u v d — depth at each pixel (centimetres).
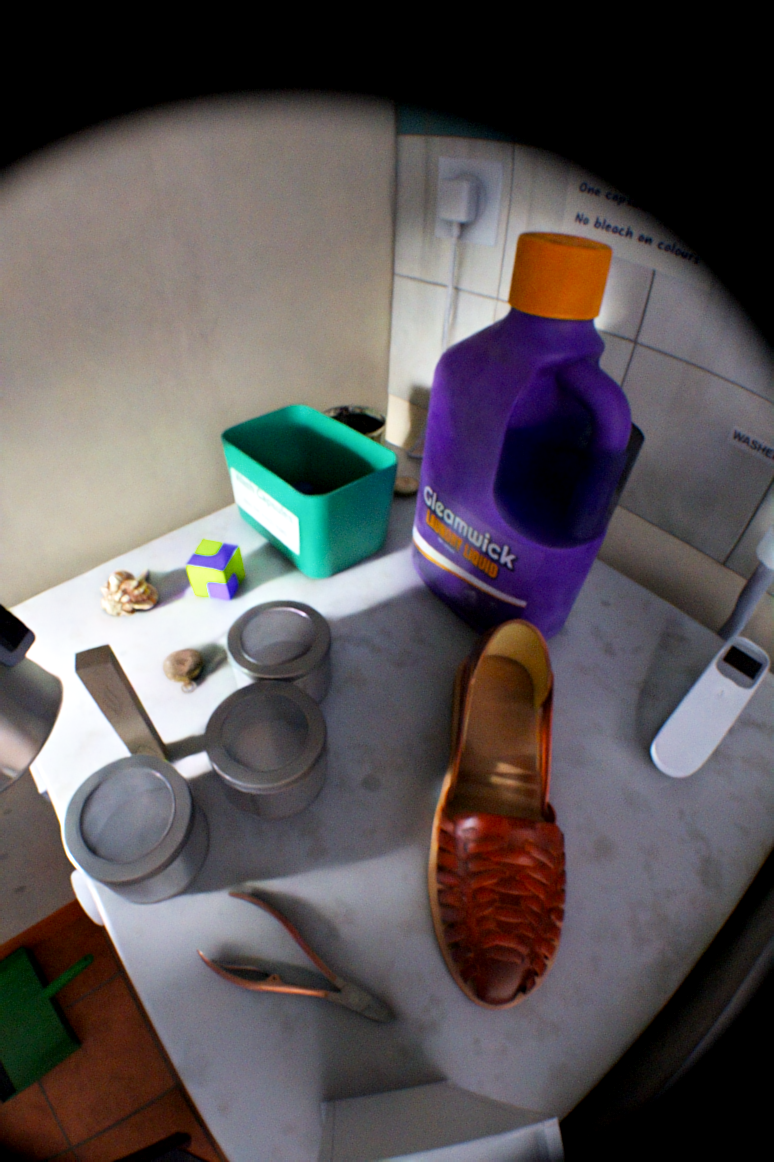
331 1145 13.4
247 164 40.5
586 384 27.9
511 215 41.4
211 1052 25.9
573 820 32.8
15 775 24.4
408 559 50.8
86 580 52.5
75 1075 88.9
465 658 40.3
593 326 27.7
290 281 50.8
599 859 30.9
